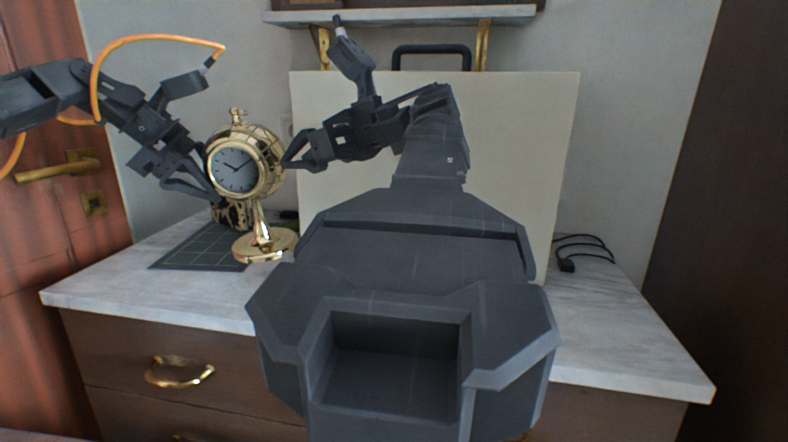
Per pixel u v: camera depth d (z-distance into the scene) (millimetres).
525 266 153
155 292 615
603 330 530
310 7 751
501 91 551
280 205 1013
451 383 113
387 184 634
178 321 572
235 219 848
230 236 825
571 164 829
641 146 789
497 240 164
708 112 693
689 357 480
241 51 894
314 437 113
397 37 815
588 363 468
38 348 721
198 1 875
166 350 615
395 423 104
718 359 617
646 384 448
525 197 596
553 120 551
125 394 676
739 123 612
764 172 554
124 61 965
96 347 648
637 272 879
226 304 584
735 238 601
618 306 586
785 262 507
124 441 725
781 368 500
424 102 379
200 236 824
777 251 521
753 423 538
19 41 623
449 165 254
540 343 104
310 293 124
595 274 682
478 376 94
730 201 619
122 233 820
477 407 124
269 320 112
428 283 136
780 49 543
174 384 574
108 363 656
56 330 743
